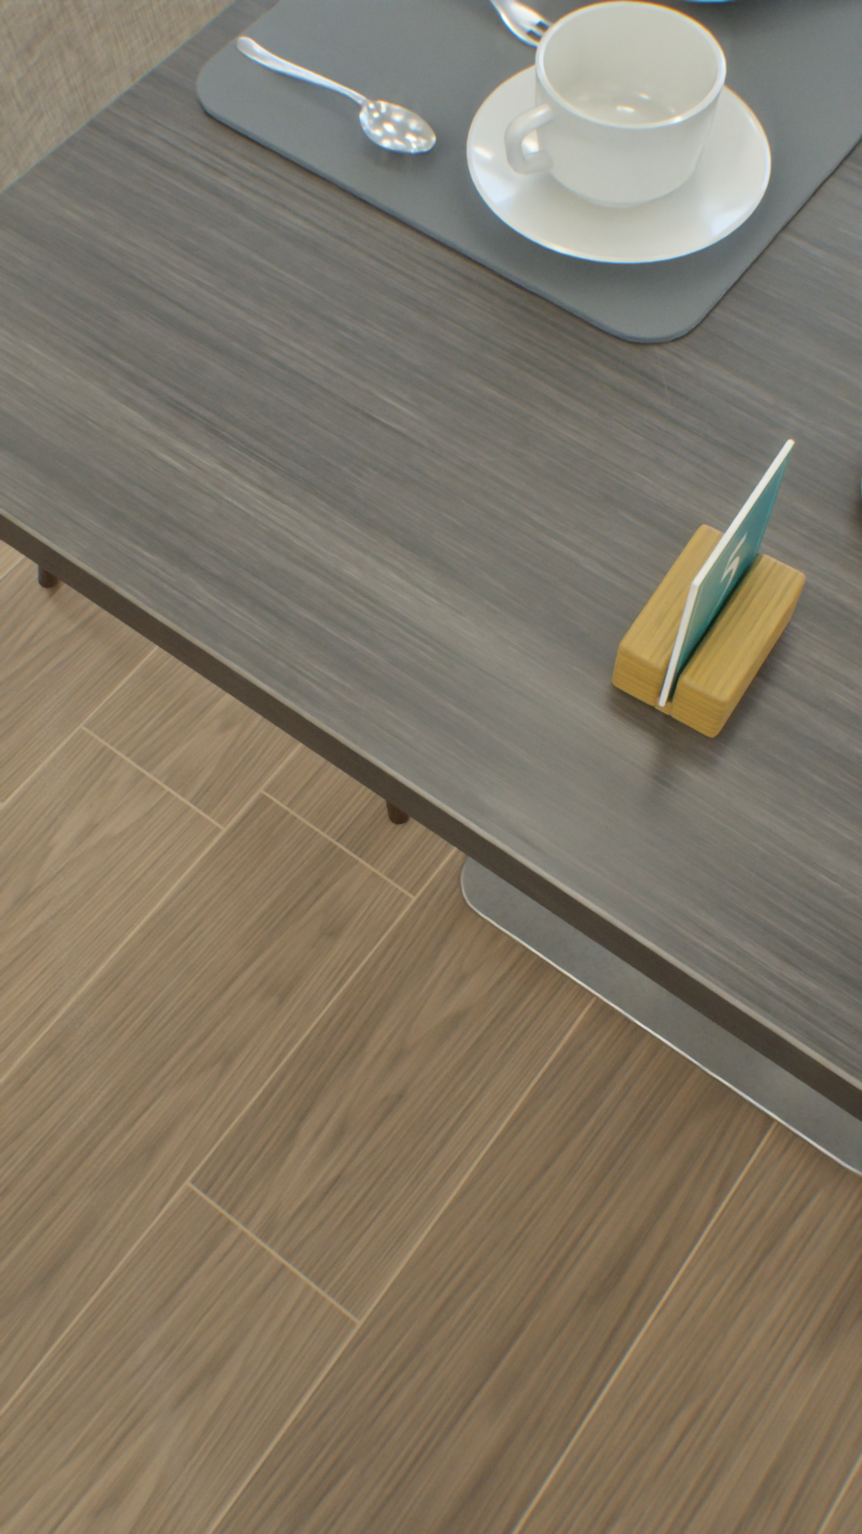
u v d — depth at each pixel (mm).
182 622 611
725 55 770
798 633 609
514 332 686
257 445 655
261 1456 1142
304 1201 1232
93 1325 1186
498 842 565
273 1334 1183
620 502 640
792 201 720
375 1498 1129
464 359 678
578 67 707
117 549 628
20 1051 1291
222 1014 1307
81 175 734
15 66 1034
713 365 676
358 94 736
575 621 612
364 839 1386
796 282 700
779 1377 1169
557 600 617
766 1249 1214
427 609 614
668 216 701
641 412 664
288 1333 1184
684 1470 1138
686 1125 1261
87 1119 1263
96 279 701
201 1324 1187
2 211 722
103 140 746
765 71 764
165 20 1134
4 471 648
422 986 1319
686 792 575
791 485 644
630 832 567
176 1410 1157
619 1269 1206
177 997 1314
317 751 612
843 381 672
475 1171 1243
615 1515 1123
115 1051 1291
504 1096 1273
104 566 624
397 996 1314
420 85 759
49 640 1488
